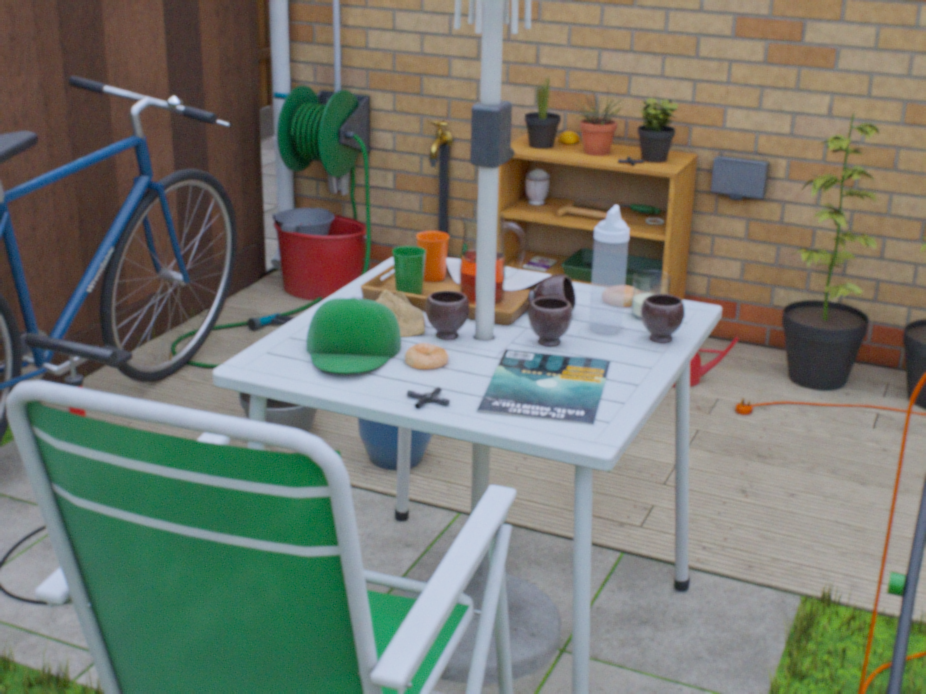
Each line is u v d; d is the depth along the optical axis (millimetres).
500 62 2377
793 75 4108
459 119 4653
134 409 1552
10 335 3352
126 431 1571
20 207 3735
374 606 2253
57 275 3930
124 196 4174
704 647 2833
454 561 1897
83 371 4115
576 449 2140
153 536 1678
